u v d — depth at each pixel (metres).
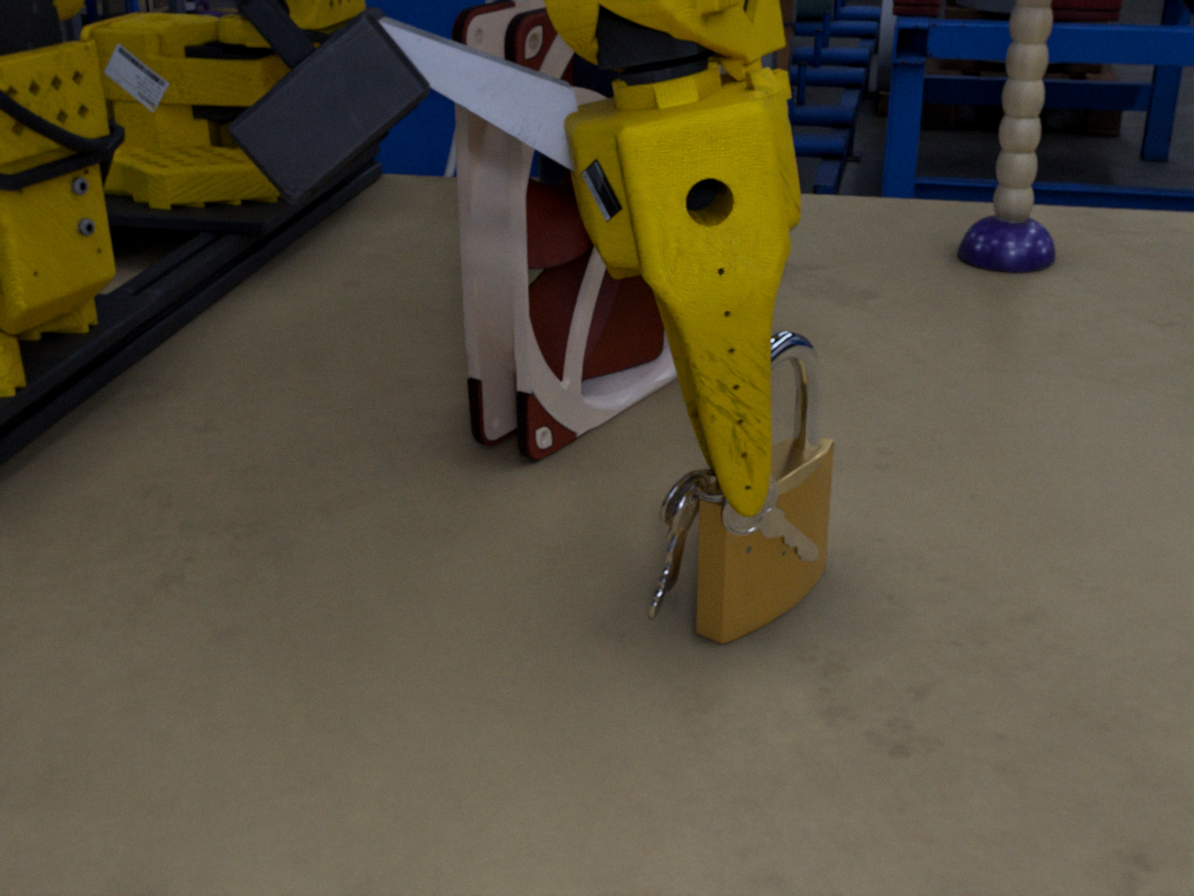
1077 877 0.294
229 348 0.560
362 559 0.412
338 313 0.595
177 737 0.338
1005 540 0.419
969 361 0.543
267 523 0.432
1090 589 0.394
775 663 0.363
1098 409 0.502
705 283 0.305
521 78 0.335
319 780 0.323
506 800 0.317
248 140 0.325
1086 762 0.327
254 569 0.408
